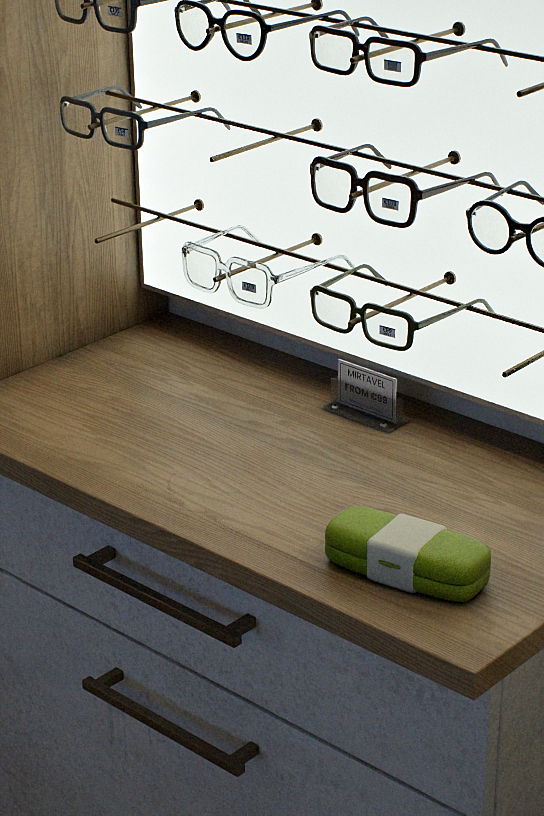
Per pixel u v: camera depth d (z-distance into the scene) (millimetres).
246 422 1914
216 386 2003
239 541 1670
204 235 2048
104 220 2083
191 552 1677
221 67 1933
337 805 1701
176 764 1876
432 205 1787
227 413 1936
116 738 1942
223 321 2154
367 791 1661
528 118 1666
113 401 1969
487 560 1563
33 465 1824
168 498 1753
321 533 1682
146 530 1716
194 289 2094
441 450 1844
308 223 1921
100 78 2010
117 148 2065
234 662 1739
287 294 1984
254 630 1698
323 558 1638
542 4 1610
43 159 1979
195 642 1774
